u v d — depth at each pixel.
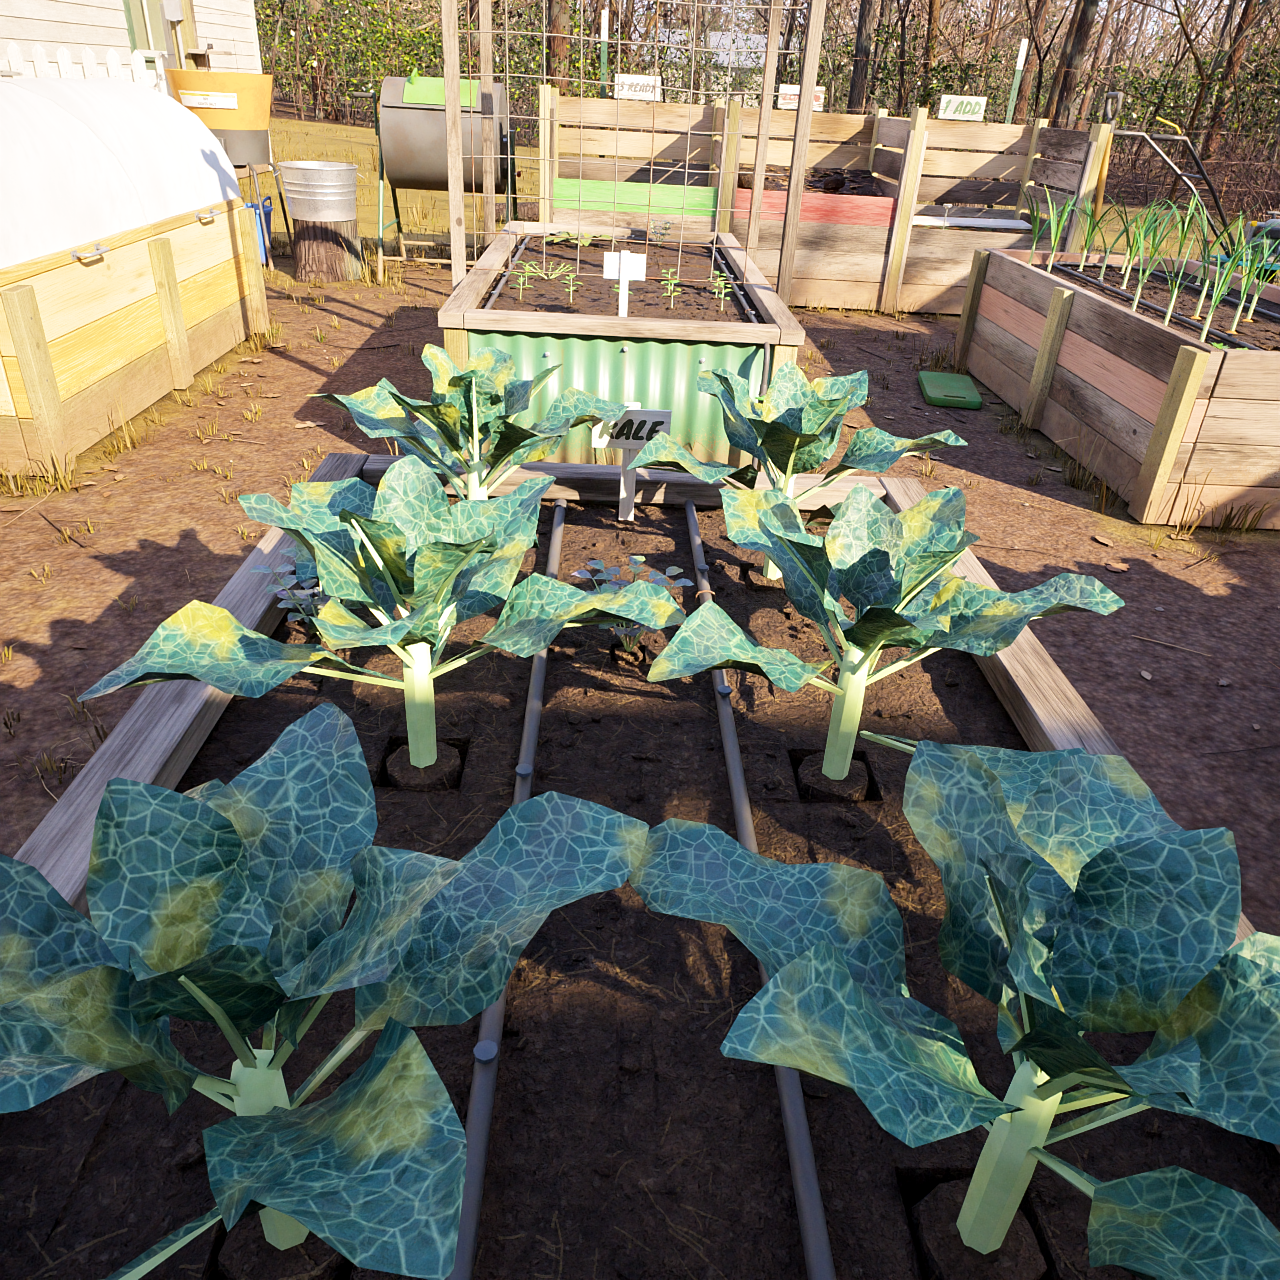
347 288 5.186
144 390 3.218
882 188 5.543
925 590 1.034
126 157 3.178
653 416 1.353
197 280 3.599
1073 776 0.608
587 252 3.766
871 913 0.570
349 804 0.535
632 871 0.558
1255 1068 0.442
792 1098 0.626
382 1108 0.397
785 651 0.861
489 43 3.327
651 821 0.884
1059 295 3.379
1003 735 1.036
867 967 0.555
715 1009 0.709
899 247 5.220
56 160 2.807
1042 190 5.634
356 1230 0.334
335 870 0.517
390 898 0.448
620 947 0.756
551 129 4.903
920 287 5.349
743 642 0.809
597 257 3.662
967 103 5.671
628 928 0.770
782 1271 0.554
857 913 0.570
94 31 6.858
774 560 0.890
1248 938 0.562
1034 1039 0.404
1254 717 1.952
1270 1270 0.399
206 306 3.688
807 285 5.330
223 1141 0.404
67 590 2.139
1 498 2.550
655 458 1.163
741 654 0.794
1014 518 2.825
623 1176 0.595
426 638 0.787
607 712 1.035
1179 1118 0.652
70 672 1.857
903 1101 0.411
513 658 1.121
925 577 0.874
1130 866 0.487
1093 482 3.135
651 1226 0.573
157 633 0.775
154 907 0.455
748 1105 0.641
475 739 0.976
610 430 1.368
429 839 0.846
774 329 2.513
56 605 2.079
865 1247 0.565
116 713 1.751
